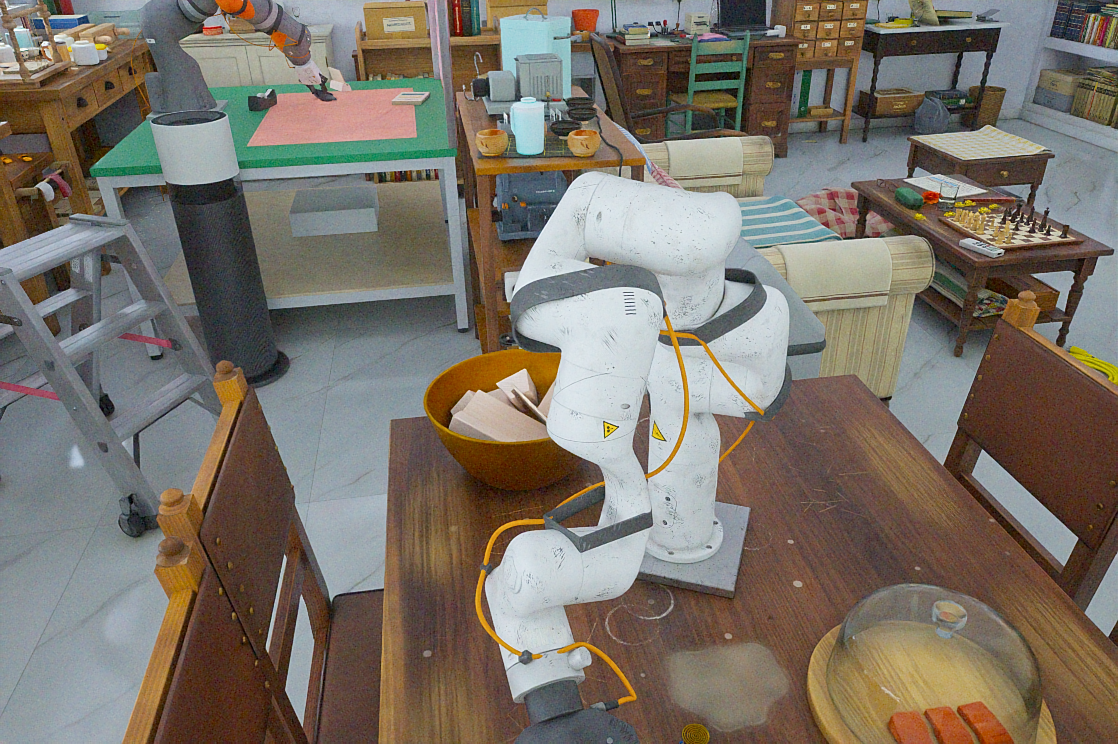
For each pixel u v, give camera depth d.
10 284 2.173
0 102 3.754
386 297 3.419
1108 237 4.368
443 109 3.758
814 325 2.039
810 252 2.496
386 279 3.464
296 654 2.048
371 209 3.919
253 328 3.115
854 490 1.333
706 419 1.114
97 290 2.666
